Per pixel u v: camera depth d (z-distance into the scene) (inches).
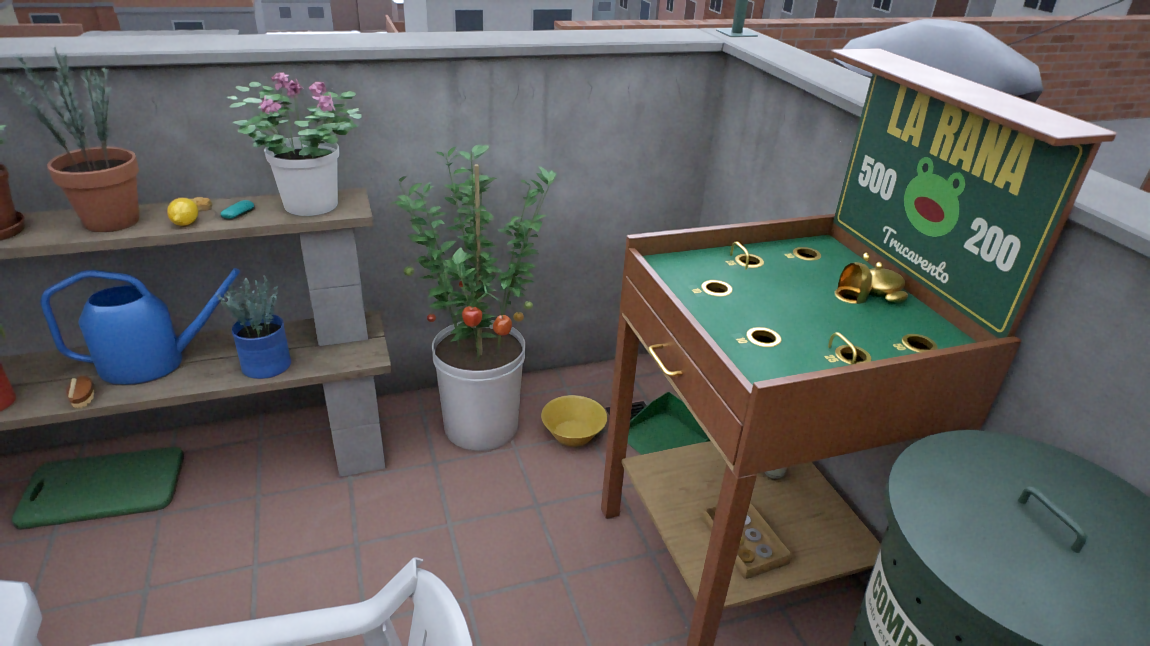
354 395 82.44
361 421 84.68
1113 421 50.09
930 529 43.70
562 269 100.47
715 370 53.55
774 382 48.71
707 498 75.68
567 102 87.88
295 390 96.94
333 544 79.70
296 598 73.82
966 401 56.77
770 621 74.40
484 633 71.59
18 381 75.17
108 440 91.48
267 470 88.50
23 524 78.80
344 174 83.75
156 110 74.20
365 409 83.95
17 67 67.90
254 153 79.43
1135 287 47.42
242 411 95.97
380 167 84.65
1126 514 45.51
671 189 99.16
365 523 82.39
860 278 63.51
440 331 91.87
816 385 49.84
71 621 70.40
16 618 39.57
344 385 81.30
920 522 44.15
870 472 75.21
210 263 84.23
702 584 60.96
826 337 57.39
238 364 79.50
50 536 78.72
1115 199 50.51
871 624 49.97
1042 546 42.76
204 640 41.32
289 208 74.35
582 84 87.28
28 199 74.71
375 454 87.95
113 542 78.44
